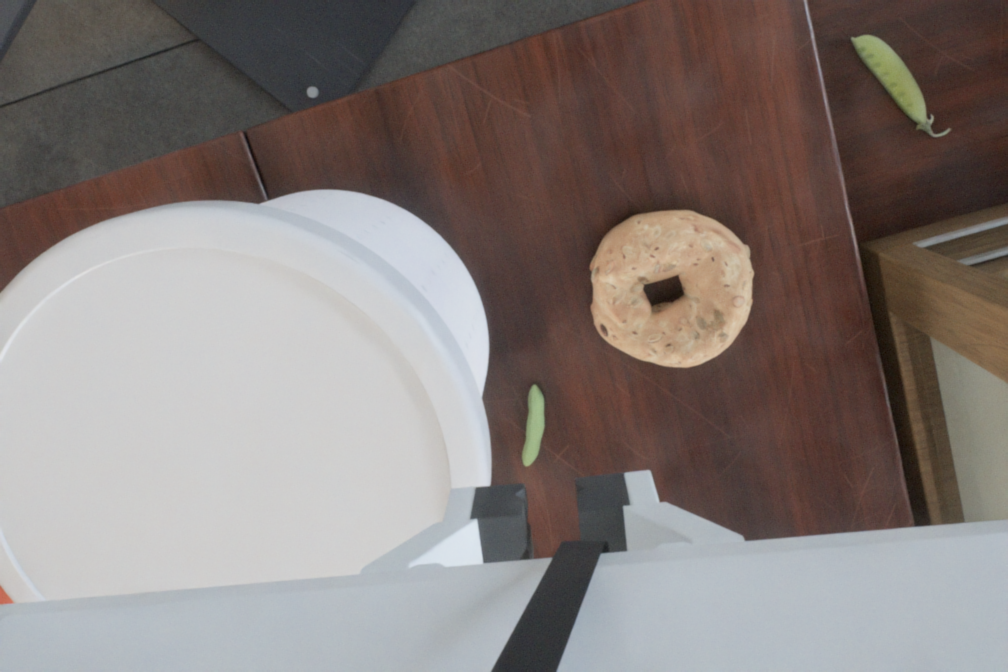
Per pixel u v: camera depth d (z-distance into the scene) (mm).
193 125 1548
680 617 104
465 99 488
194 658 108
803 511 542
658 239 473
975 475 635
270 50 1497
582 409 532
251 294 316
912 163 620
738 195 495
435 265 445
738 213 497
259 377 325
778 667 93
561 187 498
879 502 539
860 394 521
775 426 529
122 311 320
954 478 638
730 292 478
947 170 621
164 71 1526
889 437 527
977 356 479
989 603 99
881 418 525
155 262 315
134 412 331
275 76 1507
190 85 1530
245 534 342
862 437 528
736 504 543
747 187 493
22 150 1574
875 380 519
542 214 503
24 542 347
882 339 640
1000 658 90
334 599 117
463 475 329
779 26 471
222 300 318
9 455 338
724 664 95
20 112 1556
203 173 506
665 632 101
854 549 113
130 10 1503
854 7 596
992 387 618
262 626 113
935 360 615
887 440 528
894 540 114
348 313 317
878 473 534
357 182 503
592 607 108
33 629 119
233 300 317
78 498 341
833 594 104
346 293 313
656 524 145
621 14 473
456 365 323
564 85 484
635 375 525
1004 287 461
